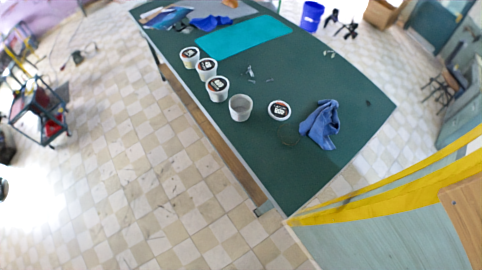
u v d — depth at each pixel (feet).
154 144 4.976
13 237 3.634
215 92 2.024
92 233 3.922
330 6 8.599
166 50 2.758
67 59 7.449
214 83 2.095
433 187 0.654
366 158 4.519
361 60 6.341
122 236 3.916
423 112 5.159
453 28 4.831
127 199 4.325
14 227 3.797
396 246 1.076
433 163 0.791
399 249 1.049
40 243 3.676
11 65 5.713
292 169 1.830
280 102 2.168
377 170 4.342
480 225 0.342
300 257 3.599
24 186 4.477
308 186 1.744
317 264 3.231
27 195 4.335
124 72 6.404
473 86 3.266
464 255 0.459
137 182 4.517
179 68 2.536
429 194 0.689
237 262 3.643
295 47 2.680
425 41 7.115
